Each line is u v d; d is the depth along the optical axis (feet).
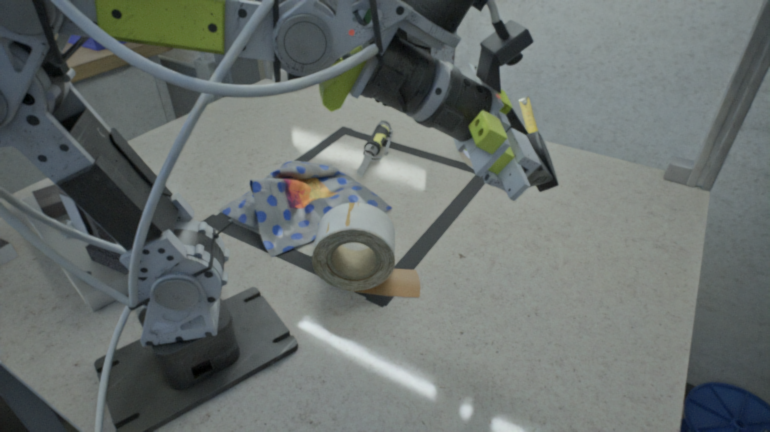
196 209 2.778
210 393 1.787
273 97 4.074
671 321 2.104
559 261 2.417
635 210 2.765
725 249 3.959
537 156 1.542
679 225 2.652
